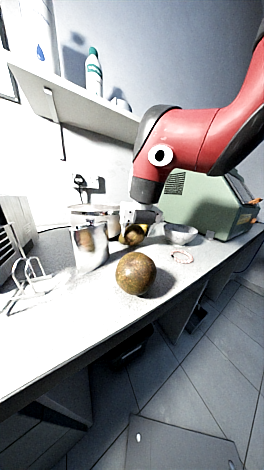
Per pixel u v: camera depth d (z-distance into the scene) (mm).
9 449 131
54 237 380
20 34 286
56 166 461
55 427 184
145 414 435
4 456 131
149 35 442
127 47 422
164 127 146
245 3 615
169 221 682
